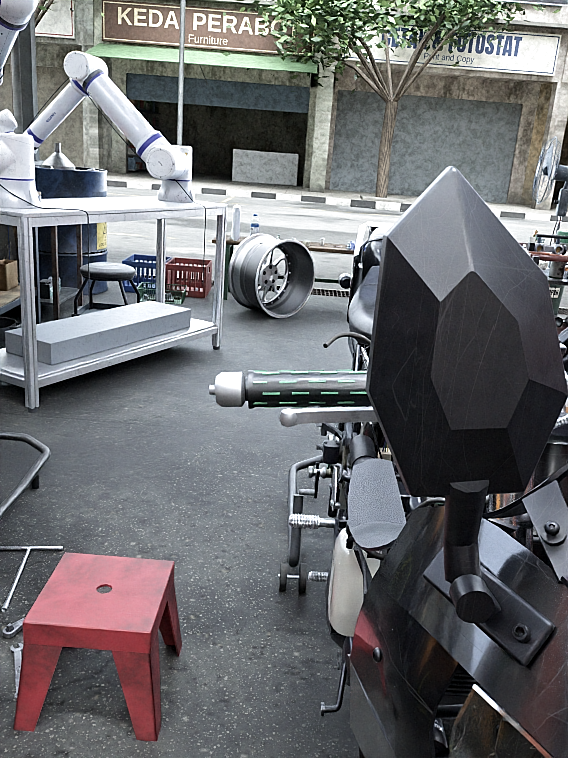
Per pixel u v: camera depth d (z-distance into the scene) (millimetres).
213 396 3285
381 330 371
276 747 1382
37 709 1364
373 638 526
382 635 509
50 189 4850
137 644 1328
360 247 1741
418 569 489
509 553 431
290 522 1489
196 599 1812
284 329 4619
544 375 365
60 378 3019
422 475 378
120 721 1415
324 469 1852
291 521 1488
